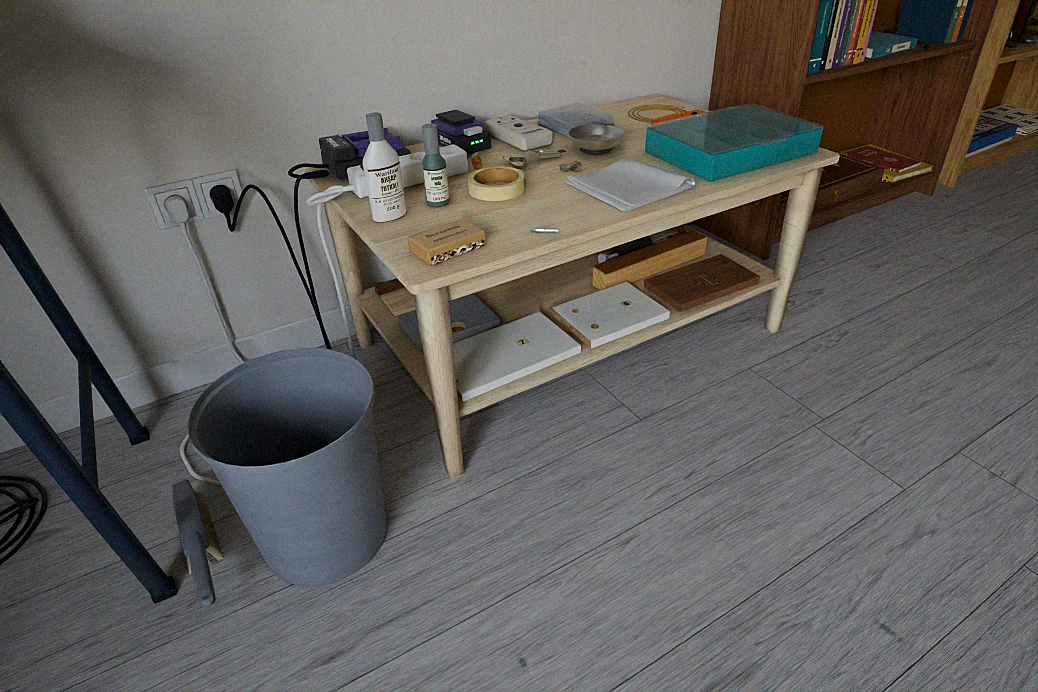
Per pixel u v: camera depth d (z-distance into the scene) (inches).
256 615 37.02
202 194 47.35
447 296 36.92
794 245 52.84
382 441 48.49
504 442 48.02
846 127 83.35
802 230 52.35
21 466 47.34
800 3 55.81
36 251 43.74
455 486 44.65
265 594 38.14
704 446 47.01
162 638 35.95
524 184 44.33
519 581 38.40
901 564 38.36
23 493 45.13
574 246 40.66
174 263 49.01
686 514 42.04
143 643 35.72
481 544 40.66
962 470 44.20
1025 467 44.18
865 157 80.26
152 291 49.16
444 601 37.47
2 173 40.59
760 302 62.50
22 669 34.54
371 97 50.67
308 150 50.15
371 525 38.52
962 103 74.97
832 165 75.48
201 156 46.35
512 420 49.95
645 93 64.52
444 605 37.26
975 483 43.21
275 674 34.15
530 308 52.70
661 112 58.53
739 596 37.09
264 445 40.46
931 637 34.55
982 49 75.26
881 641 34.51
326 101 49.04
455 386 40.81
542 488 44.26
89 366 42.73
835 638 34.77
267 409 39.78
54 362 47.87
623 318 49.81
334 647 35.33
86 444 36.10
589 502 43.14
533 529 41.48
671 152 47.36
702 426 48.72
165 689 33.57
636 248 58.14
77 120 41.36
